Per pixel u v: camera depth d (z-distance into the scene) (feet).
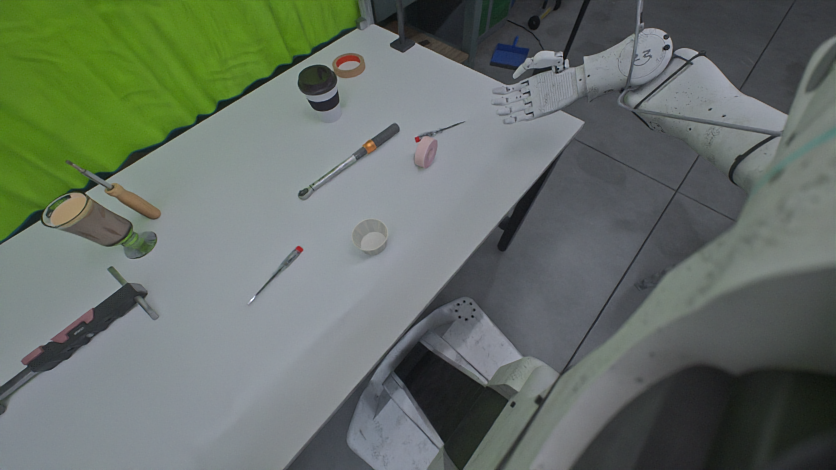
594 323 3.999
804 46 6.664
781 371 0.223
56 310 1.801
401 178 2.175
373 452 2.405
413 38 6.070
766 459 0.193
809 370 0.209
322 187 2.167
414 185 2.139
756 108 1.138
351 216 2.035
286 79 2.812
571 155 5.413
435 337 2.570
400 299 1.741
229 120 2.567
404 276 1.809
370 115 2.517
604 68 1.515
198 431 1.465
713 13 7.454
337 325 1.685
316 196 2.130
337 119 2.496
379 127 2.442
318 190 2.156
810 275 0.169
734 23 7.206
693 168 5.154
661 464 0.234
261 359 1.615
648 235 4.606
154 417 1.502
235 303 1.773
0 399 1.533
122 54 1.992
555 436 0.374
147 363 1.630
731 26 7.151
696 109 1.294
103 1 1.824
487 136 2.340
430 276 1.802
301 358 1.608
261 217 2.064
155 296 1.817
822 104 0.295
